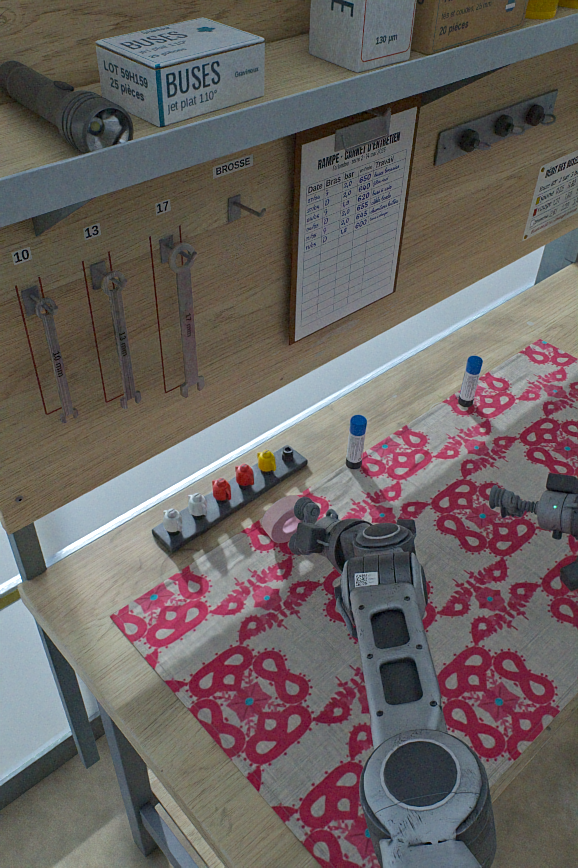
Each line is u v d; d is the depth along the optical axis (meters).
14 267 0.775
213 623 1.015
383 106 0.999
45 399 0.889
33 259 0.785
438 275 1.335
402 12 0.768
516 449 1.280
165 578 1.068
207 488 1.197
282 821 0.835
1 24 0.649
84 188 0.588
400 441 1.286
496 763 0.887
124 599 1.041
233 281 0.999
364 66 0.774
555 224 1.537
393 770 0.588
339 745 0.898
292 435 1.292
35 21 0.666
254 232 0.979
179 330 0.978
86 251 0.823
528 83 1.219
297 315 1.099
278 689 0.948
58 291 0.825
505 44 0.847
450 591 1.064
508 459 1.262
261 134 0.678
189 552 1.103
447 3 0.801
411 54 0.823
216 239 0.941
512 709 0.937
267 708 0.929
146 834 1.555
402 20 0.774
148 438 1.045
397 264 1.206
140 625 1.009
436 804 0.560
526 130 1.286
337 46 0.778
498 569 1.094
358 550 0.885
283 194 0.979
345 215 1.058
